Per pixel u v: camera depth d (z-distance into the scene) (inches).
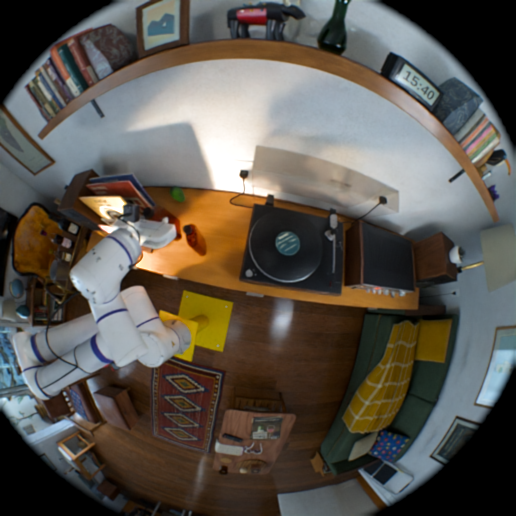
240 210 30.80
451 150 3.76
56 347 10.03
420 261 22.27
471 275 20.33
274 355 51.59
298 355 51.42
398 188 18.25
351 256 26.06
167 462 31.94
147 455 31.96
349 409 35.72
